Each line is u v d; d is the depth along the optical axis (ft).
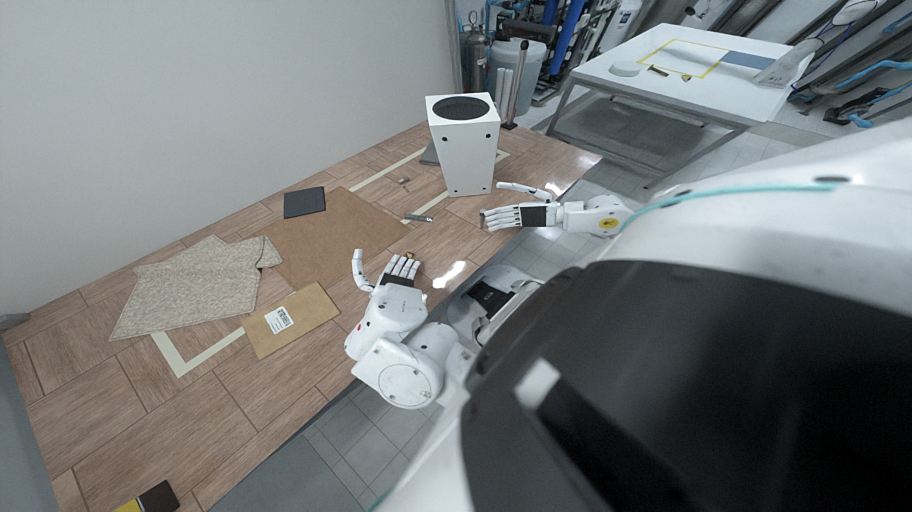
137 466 1.123
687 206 0.293
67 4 0.904
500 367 0.250
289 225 1.917
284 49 1.438
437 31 2.050
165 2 1.044
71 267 1.503
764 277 0.166
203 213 1.818
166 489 1.070
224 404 1.259
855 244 0.172
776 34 6.358
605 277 0.257
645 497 0.267
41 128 1.062
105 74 1.073
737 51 4.677
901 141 0.268
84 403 1.258
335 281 1.649
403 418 3.129
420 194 2.121
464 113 1.287
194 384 1.308
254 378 1.326
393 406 3.200
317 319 1.495
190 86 1.282
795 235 0.192
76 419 1.220
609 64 4.304
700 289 0.179
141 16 1.029
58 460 1.134
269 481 2.400
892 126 0.301
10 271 1.327
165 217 1.660
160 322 1.480
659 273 0.213
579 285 0.284
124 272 1.682
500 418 0.182
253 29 1.288
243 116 1.542
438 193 2.129
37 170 1.138
